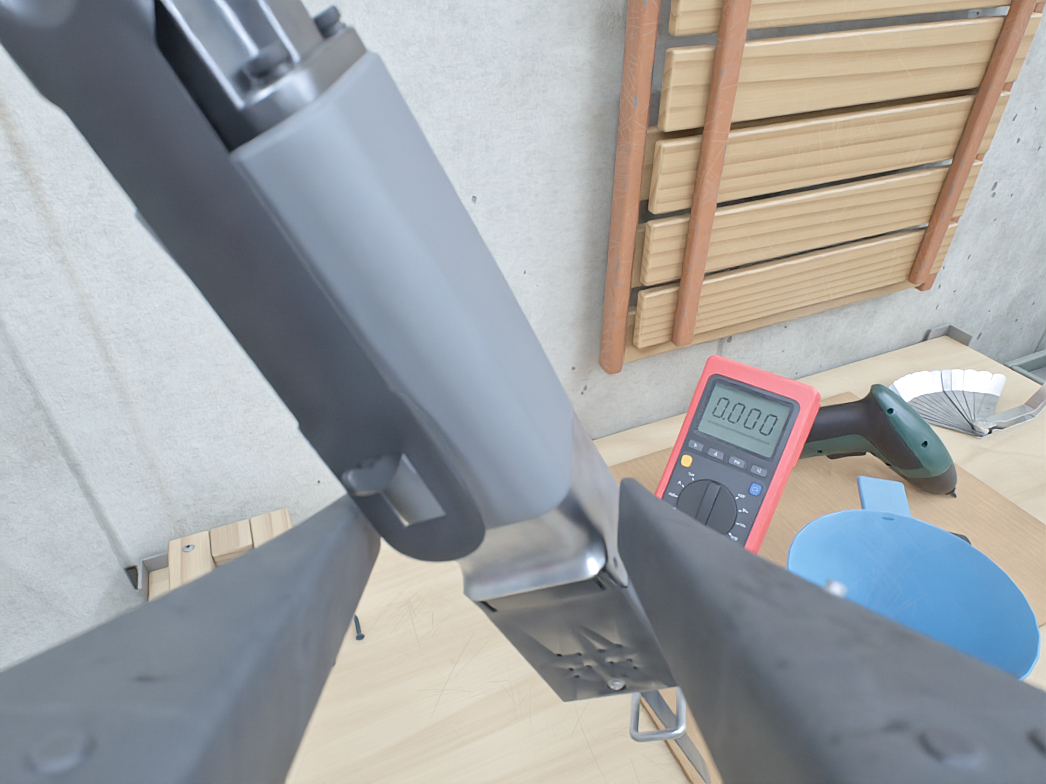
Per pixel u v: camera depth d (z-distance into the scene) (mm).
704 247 566
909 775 55
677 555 106
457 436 125
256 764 72
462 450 127
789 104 535
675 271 584
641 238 573
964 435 717
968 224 791
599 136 543
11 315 444
